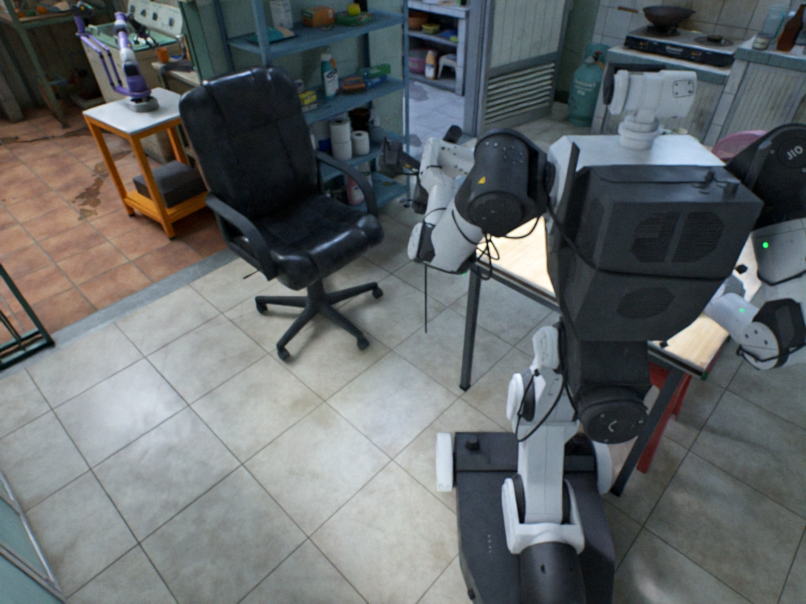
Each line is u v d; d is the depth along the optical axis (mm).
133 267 2841
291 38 2272
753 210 674
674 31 3526
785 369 2233
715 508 1768
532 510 1436
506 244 1672
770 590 1572
